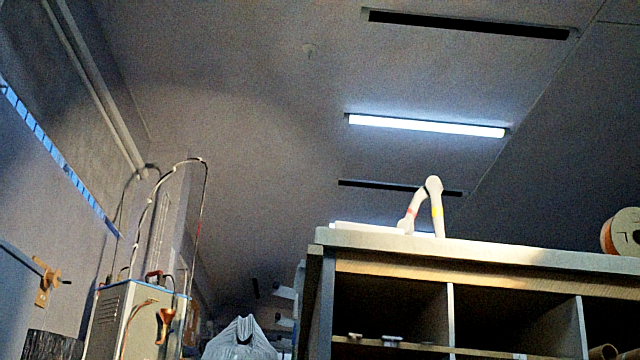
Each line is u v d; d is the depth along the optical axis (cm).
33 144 289.5
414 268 172.3
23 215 284.5
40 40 278.4
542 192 491.8
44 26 281.3
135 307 337.5
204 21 334.7
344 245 171.3
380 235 172.9
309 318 247.5
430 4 306.1
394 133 427.3
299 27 331.9
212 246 703.2
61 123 309.1
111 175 392.7
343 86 379.9
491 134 407.3
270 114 419.3
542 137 413.6
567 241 585.1
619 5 294.7
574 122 392.9
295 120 423.6
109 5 329.9
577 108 378.1
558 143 418.9
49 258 317.4
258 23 332.0
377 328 264.5
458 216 549.4
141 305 329.8
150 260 434.5
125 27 346.1
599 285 171.9
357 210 562.9
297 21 327.5
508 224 559.9
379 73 363.8
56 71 298.6
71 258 347.6
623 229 187.3
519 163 450.5
